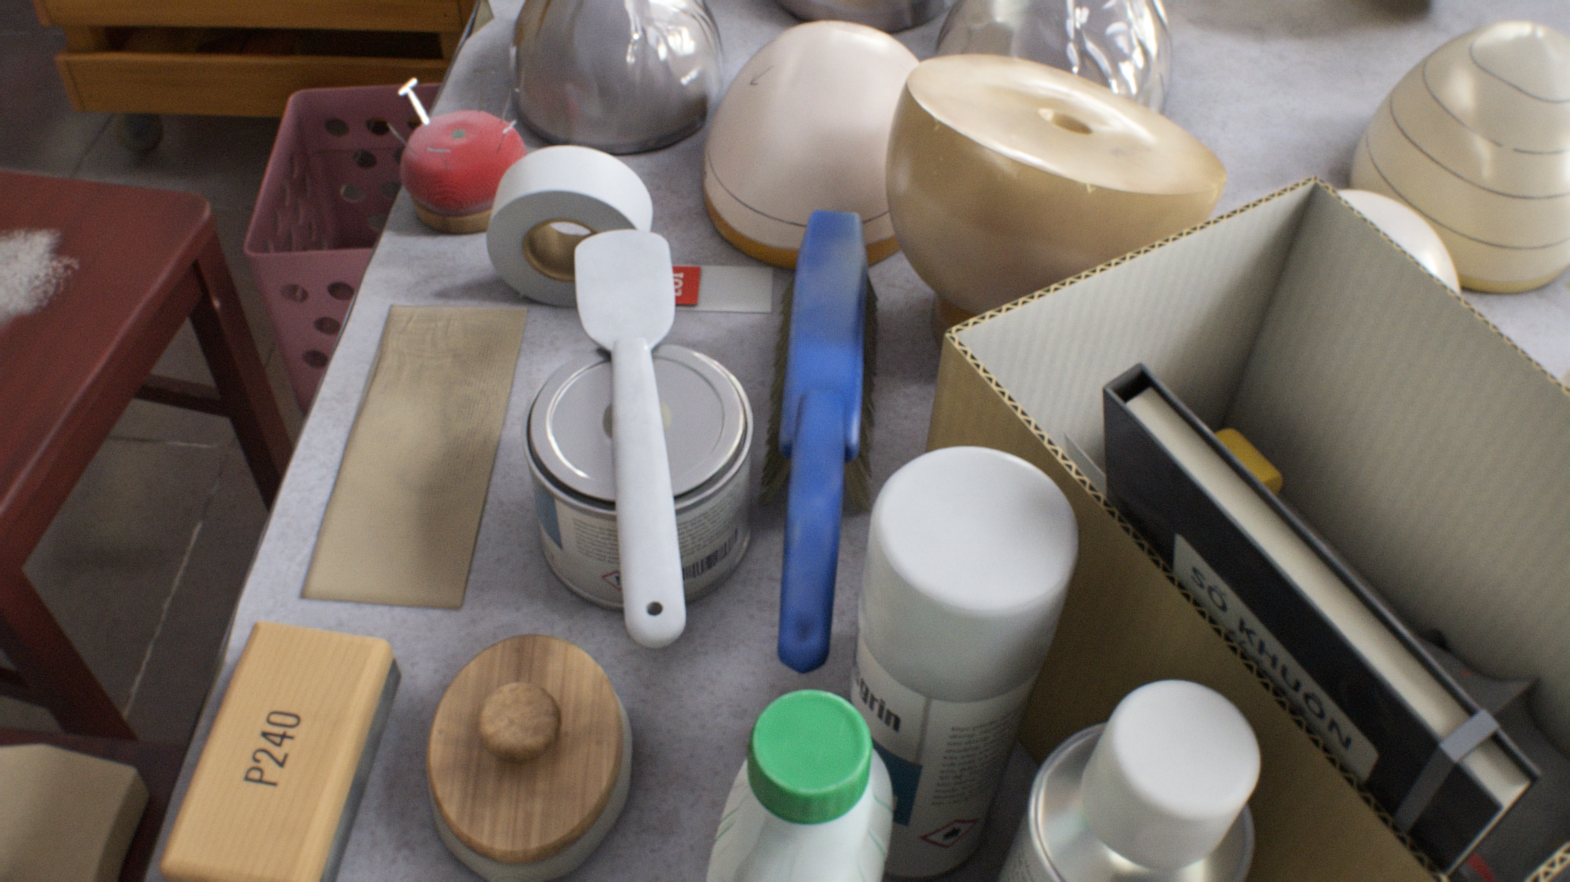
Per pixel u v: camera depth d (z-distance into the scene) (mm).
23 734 835
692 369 615
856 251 694
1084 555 473
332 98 1615
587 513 571
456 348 725
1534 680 550
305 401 1589
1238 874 381
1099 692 501
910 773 471
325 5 1634
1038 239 589
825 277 680
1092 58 801
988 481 419
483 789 530
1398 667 341
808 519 566
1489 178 733
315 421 690
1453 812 339
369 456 671
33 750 785
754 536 651
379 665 565
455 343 723
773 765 355
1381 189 785
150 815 804
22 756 782
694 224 794
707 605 625
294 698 550
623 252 657
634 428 577
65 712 1116
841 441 603
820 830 371
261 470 1424
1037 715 555
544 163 700
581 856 529
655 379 611
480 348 726
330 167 1694
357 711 549
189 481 1540
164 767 826
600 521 572
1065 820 383
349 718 546
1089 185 576
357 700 552
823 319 660
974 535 406
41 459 992
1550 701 555
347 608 617
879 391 713
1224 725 358
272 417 1385
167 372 1650
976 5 831
